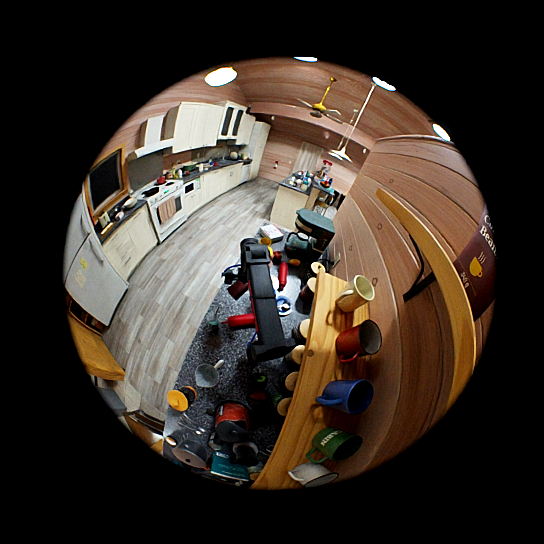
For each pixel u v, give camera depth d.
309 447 0.120
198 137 1.322
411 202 0.290
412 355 0.171
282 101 1.456
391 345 0.253
